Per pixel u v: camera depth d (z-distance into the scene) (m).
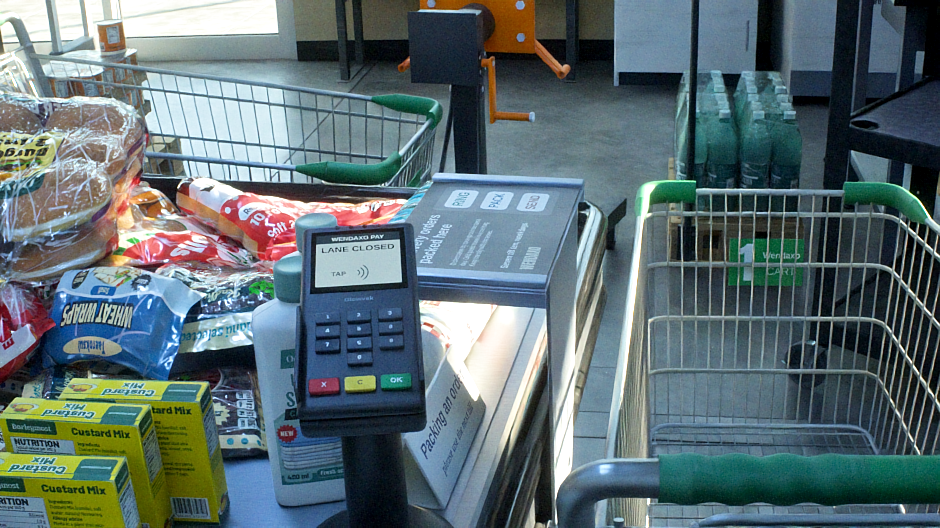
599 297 1.431
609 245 3.484
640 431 1.345
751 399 2.667
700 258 3.361
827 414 2.586
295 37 5.976
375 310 0.761
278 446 0.908
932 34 2.717
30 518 0.787
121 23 4.041
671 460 0.679
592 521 0.714
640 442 1.317
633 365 1.185
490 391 1.096
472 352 1.170
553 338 0.929
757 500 0.671
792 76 4.809
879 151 2.340
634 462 0.683
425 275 0.877
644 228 1.512
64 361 1.045
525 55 5.785
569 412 1.068
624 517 1.001
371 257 0.797
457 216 0.996
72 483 0.771
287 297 0.866
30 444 0.855
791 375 2.711
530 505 0.932
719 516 0.758
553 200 1.022
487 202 1.024
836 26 2.318
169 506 0.895
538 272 0.881
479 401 1.056
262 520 0.918
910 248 2.939
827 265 1.603
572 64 5.338
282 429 0.901
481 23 2.626
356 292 0.774
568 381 1.045
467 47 2.593
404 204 1.217
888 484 0.655
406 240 0.811
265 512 0.928
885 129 2.378
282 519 0.918
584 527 0.710
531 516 0.986
